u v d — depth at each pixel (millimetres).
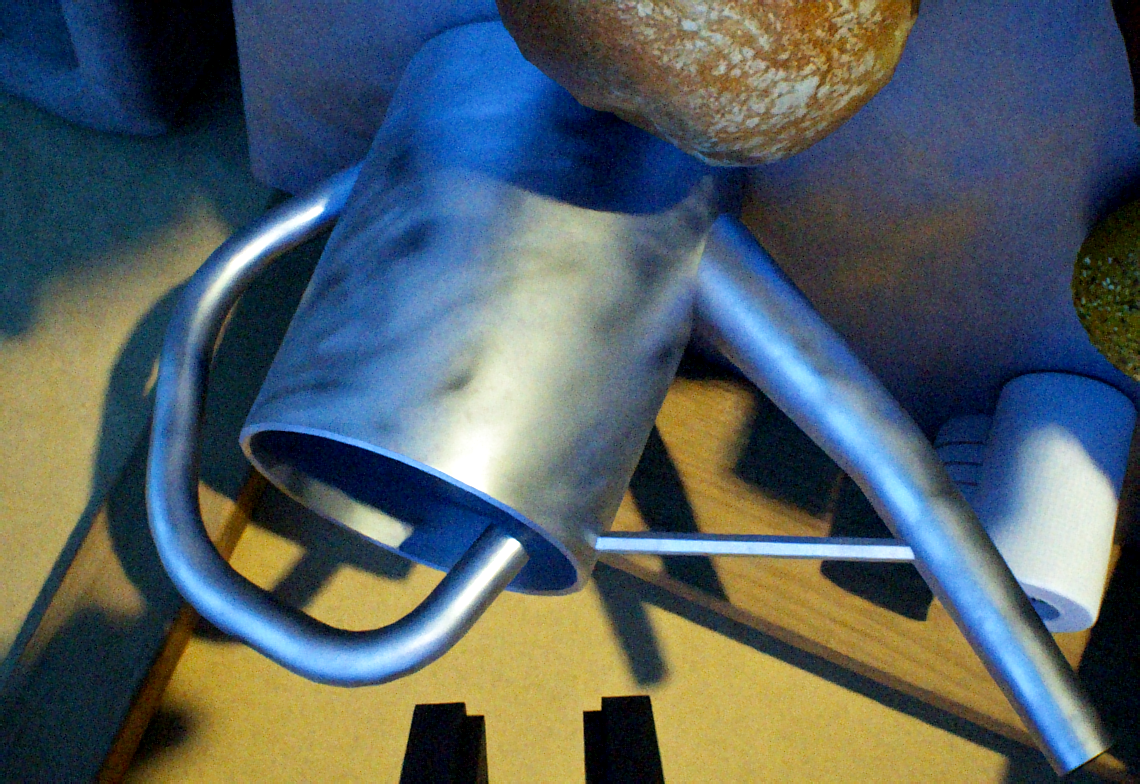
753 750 477
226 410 425
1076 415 354
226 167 514
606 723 109
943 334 371
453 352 269
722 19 201
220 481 416
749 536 291
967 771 492
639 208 294
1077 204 293
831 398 295
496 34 305
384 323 274
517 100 294
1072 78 257
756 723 481
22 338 472
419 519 359
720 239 316
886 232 334
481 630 470
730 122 221
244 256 349
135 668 390
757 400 447
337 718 448
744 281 310
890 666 423
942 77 272
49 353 472
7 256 481
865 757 485
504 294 275
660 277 300
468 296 274
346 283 287
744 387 448
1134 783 436
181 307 341
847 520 438
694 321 323
